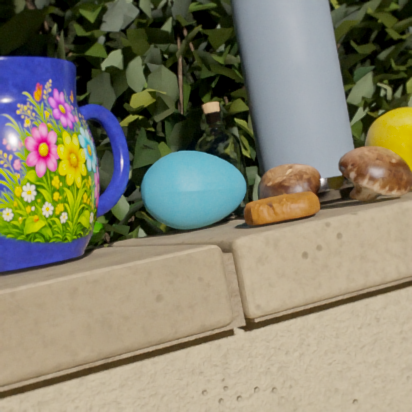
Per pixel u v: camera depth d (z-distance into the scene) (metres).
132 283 0.352
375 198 0.472
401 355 0.450
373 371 0.441
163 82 0.838
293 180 0.509
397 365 0.448
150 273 0.356
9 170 0.407
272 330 0.415
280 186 0.511
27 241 0.418
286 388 0.416
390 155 0.457
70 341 0.339
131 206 0.852
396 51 1.022
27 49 0.848
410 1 1.026
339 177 0.568
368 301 0.442
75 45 0.859
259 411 0.409
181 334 0.362
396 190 0.451
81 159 0.433
